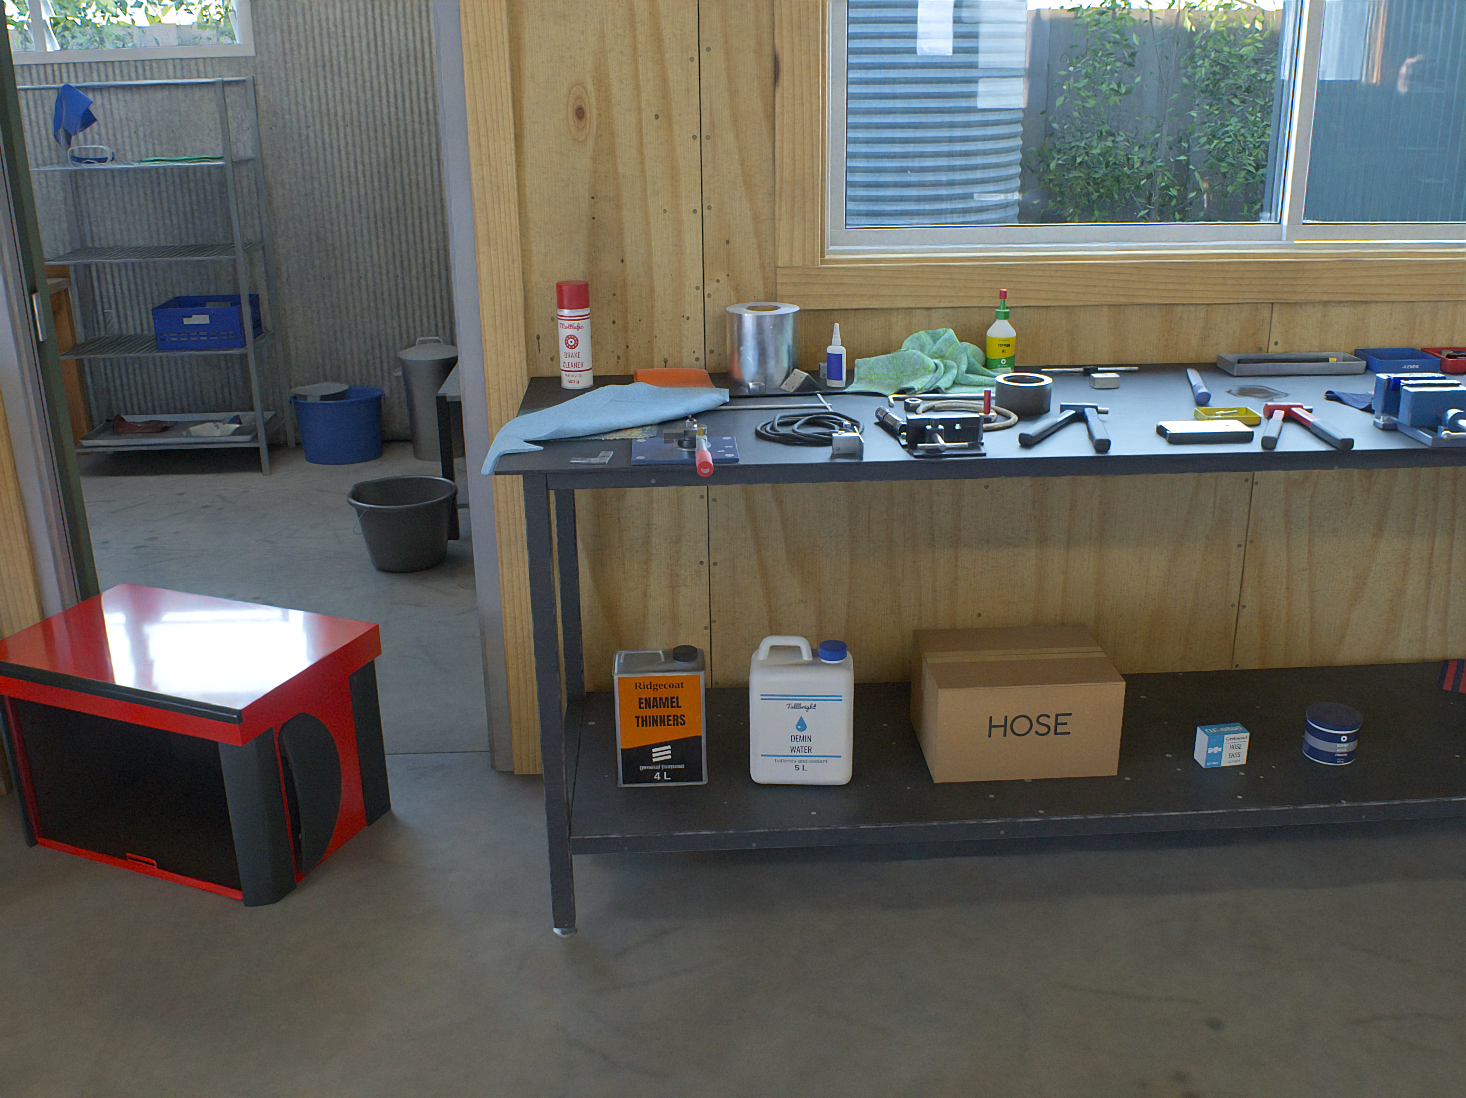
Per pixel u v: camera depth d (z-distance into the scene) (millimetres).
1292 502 3063
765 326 2703
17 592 2971
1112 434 2397
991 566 3079
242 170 5485
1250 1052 2253
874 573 3072
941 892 2710
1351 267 2871
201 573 4434
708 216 2795
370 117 5445
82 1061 2262
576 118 2719
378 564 4407
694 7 2660
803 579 3068
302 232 5580
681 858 2839
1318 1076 2194
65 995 2426
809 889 2727
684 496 2991
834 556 3054
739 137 2746
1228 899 2666
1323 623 3167
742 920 2633
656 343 2877
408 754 3272
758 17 2671
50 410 3013
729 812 2583
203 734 2561
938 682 2632
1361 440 2346
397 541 4339
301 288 5656
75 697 2664
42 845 2886
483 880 2770
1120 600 3122
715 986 2446
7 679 2725
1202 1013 2350
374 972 2491
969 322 2893
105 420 5749
